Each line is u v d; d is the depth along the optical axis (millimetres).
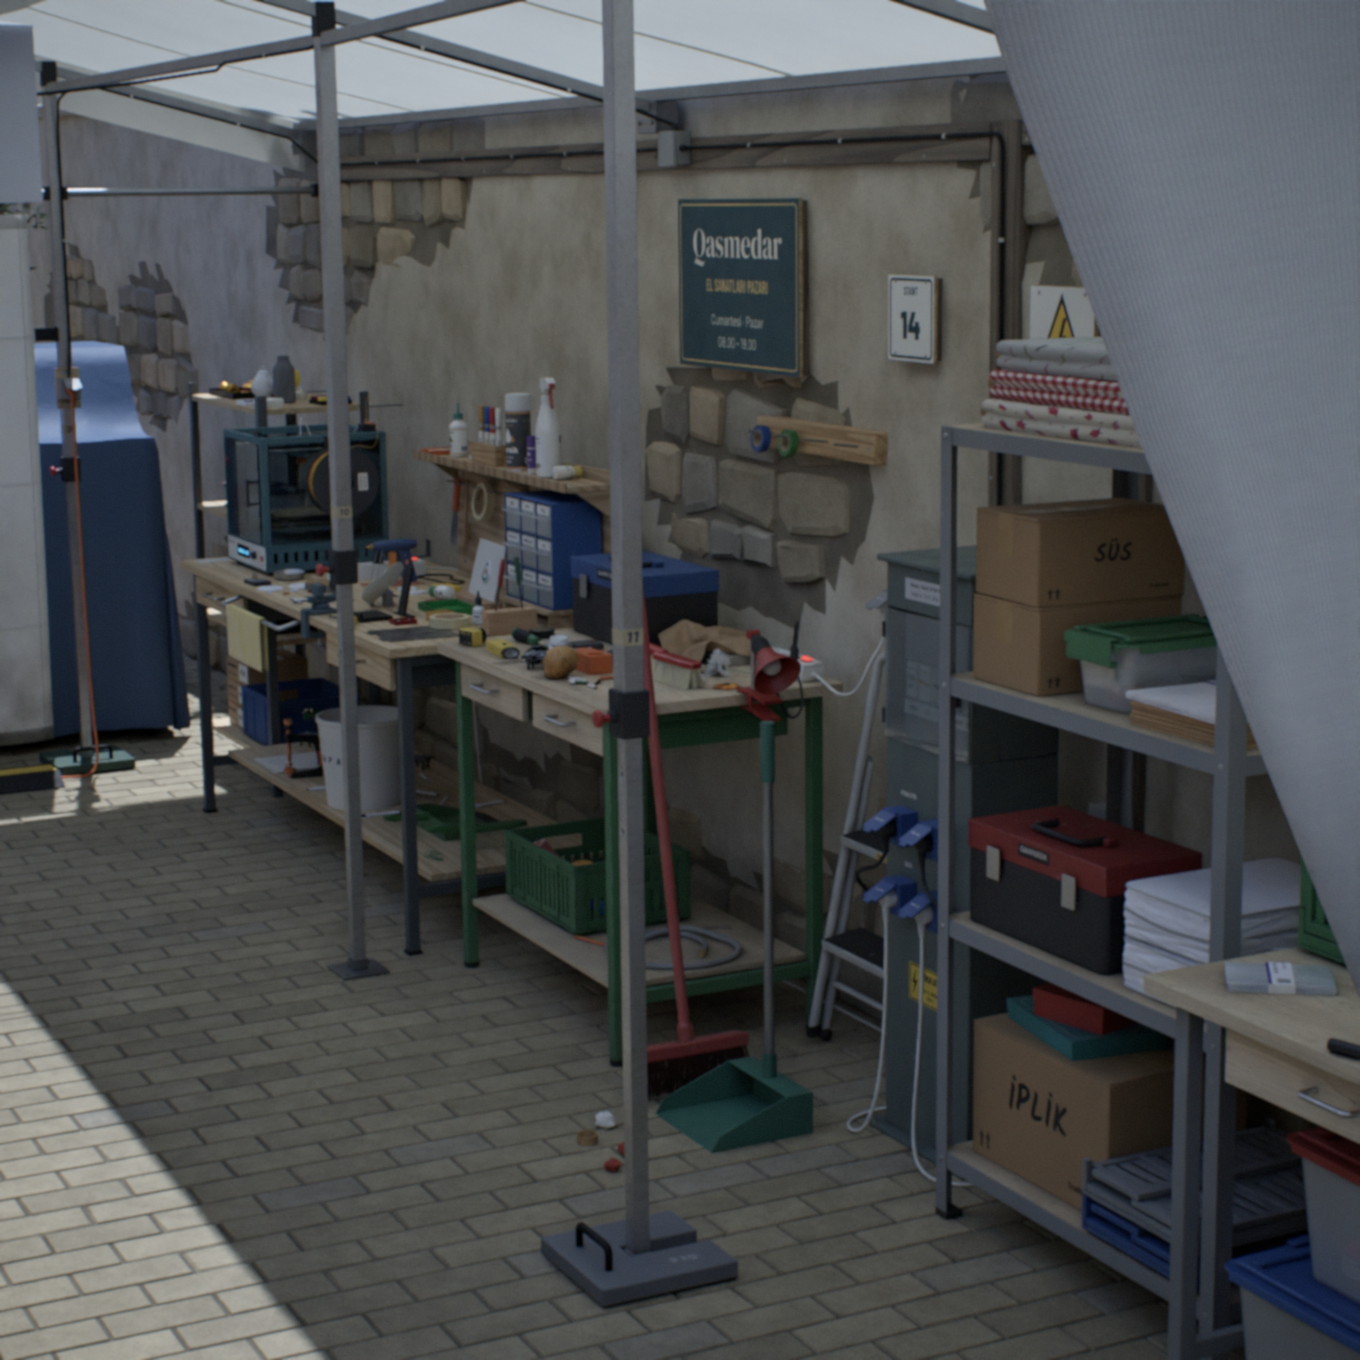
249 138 8559
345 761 6170
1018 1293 4393
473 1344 4231
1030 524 4312
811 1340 4225
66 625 8813
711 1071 5316
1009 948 4438
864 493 5690
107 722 8917
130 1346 4233
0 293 8222
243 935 6598
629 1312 4349
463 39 6122
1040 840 4405
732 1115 5247
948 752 4550
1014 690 4399
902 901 4986
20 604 8408
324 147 5892
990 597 4443
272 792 8113
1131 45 174
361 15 6078
